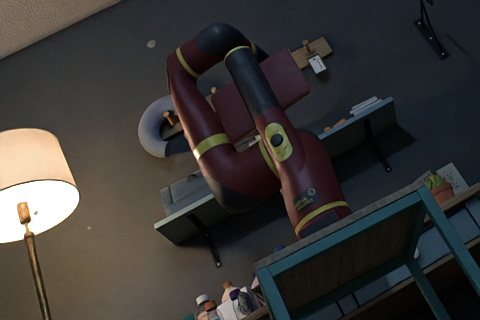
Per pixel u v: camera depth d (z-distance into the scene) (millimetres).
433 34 2639
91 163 2613
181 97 1798
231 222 2387
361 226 1276
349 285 1580
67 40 2998
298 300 1500
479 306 2102
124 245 2397
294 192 1486
